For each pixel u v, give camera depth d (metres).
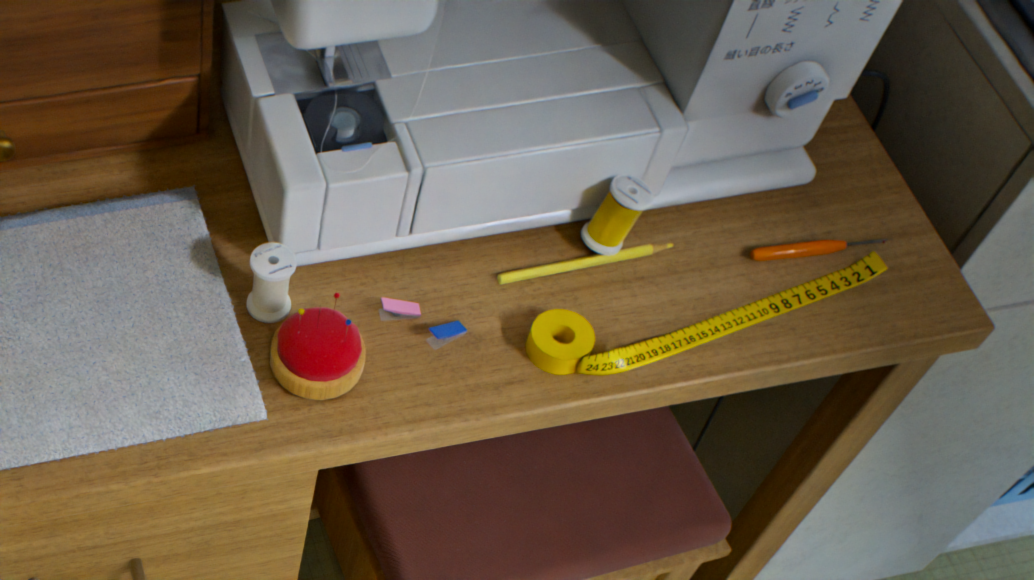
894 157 1.055
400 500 1.139
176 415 0.848
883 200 0.965
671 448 1.173
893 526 1.436
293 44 0.794
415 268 0.922
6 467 0.832
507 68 0.895
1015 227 0.976
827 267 0.934
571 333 0.885
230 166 0.961
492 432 0.880
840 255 0.939
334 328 0.848
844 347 0.901
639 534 1.131
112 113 0.926
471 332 0.898
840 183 0.972
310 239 0.884
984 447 1.309
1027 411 1.259
